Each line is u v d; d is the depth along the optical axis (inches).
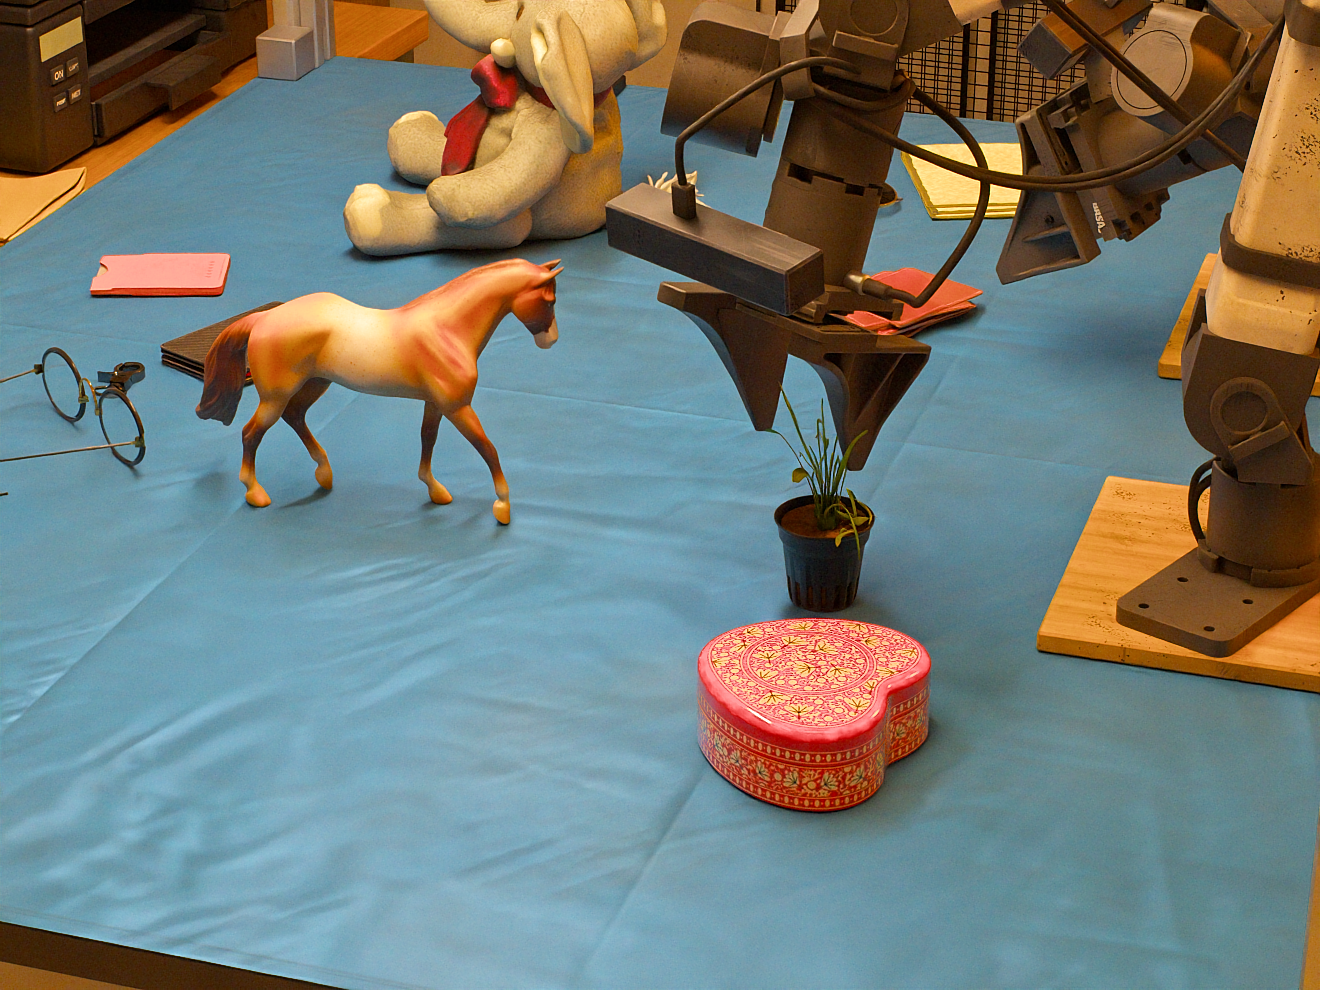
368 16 115.98
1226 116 68.84
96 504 67.84
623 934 51.93
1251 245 59.36
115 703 59.42
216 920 52.34
